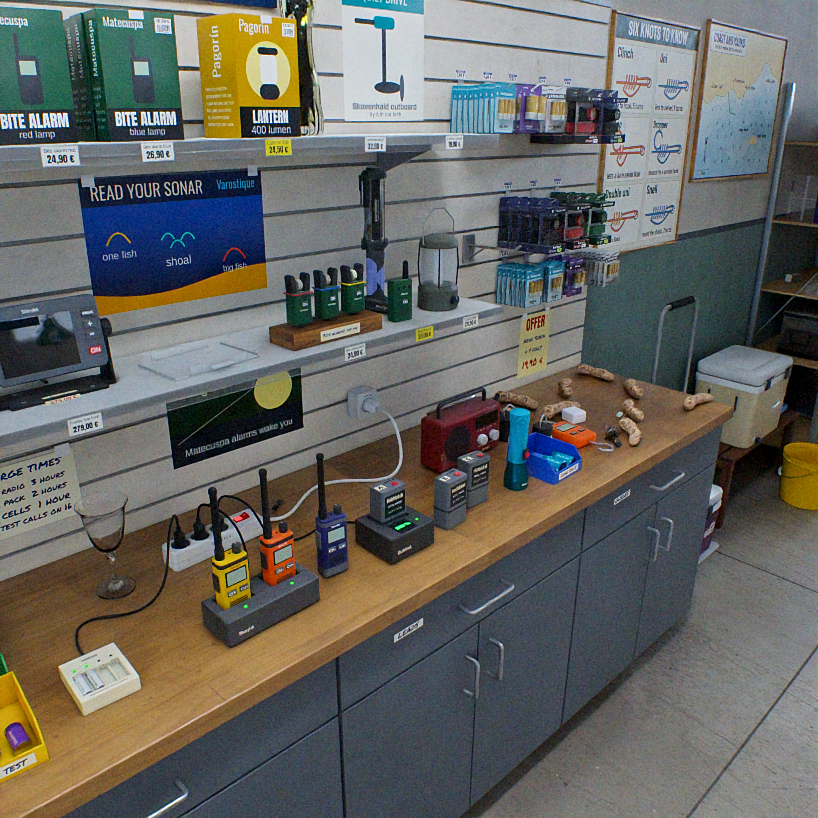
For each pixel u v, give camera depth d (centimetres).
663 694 235.9
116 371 139.0
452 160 198.6
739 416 325.5
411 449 201.0
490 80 199.2
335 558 143.8
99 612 133.6
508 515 167.5
